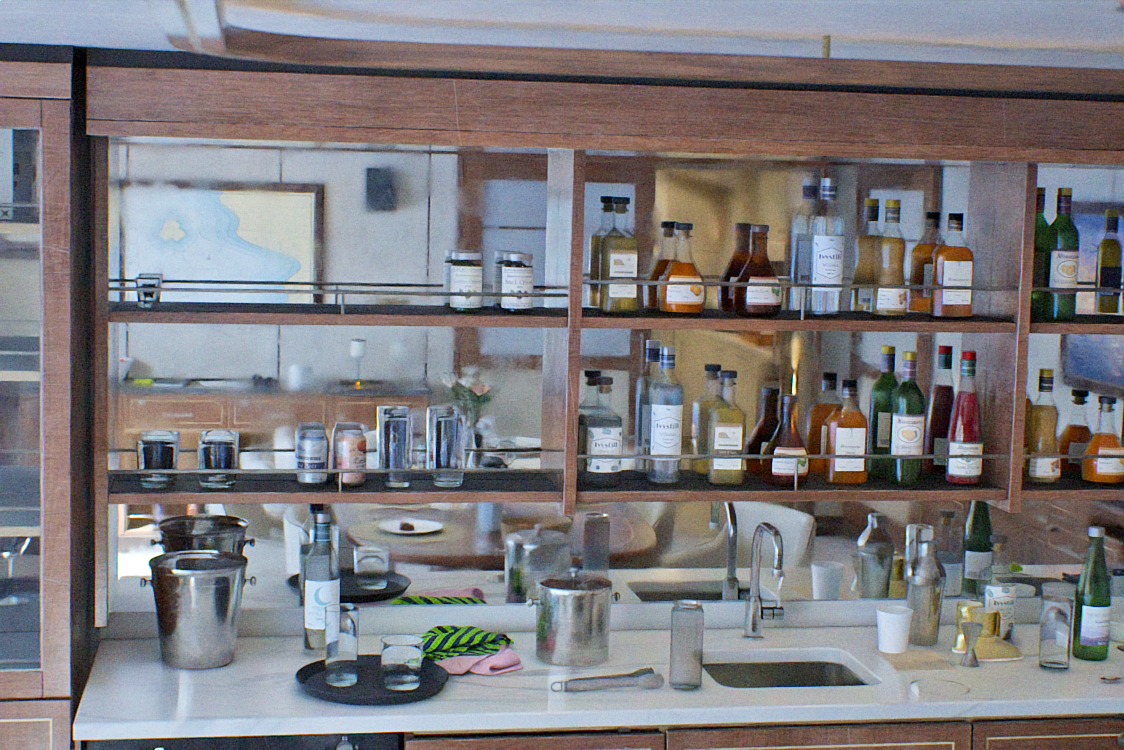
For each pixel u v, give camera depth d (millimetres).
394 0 2325
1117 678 3698
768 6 2277
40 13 2660
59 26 2896
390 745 3363
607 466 3867
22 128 3311
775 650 3890
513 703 3432
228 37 2332
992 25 2458
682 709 3427
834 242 3906
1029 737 3574
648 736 3441
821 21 2464
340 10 2486
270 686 3504
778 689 3574
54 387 3365
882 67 2689
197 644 3591
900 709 3501
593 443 3866
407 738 3377
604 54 2618
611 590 3741
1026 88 2734
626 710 3410
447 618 3944
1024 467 4108
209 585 3571
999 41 2716
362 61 2557
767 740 3482
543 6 2353
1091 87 2748
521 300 3809
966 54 2992
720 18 2458
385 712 3353
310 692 3436
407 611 3928
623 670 3684
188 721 3272
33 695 3417
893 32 2608
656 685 3554
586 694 3505
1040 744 3580
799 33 2666
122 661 3654
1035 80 2732
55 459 3379
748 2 2233
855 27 2542
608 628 3742
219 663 3623
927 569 3923
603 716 3401
